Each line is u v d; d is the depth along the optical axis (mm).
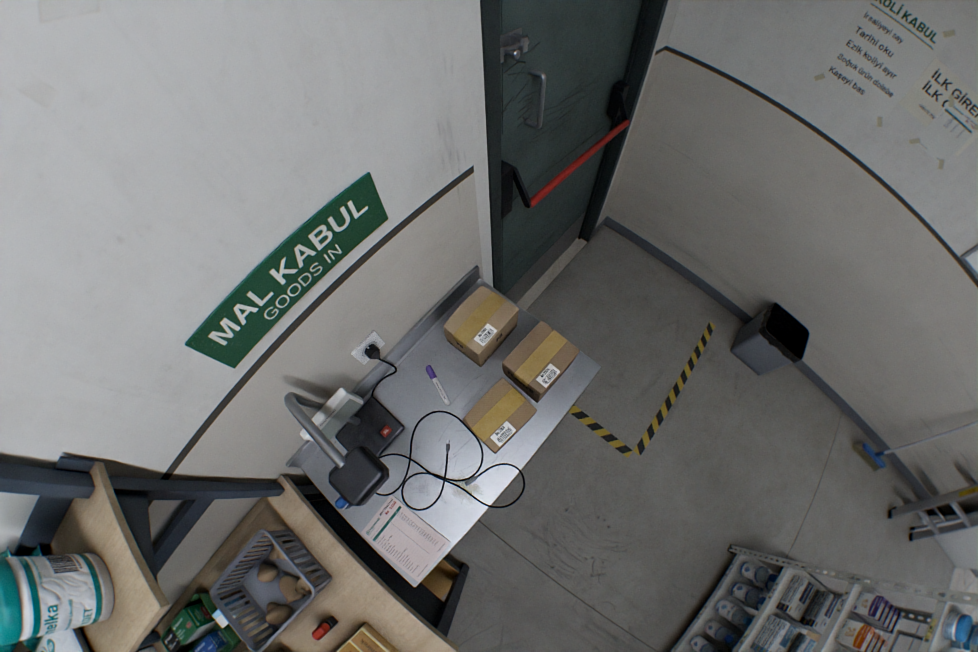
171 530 498
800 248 1241
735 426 1636
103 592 228
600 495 1557
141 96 183
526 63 662
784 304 1529
